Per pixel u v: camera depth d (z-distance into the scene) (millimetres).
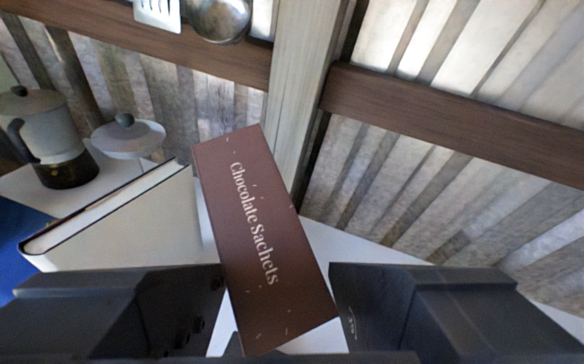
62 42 477
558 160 302
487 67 300
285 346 331
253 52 332
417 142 387
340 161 455
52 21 401
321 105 351
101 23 375
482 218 458
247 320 109
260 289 115
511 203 413
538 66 295
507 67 312
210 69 368
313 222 516
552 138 289
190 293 78
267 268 119
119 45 390
